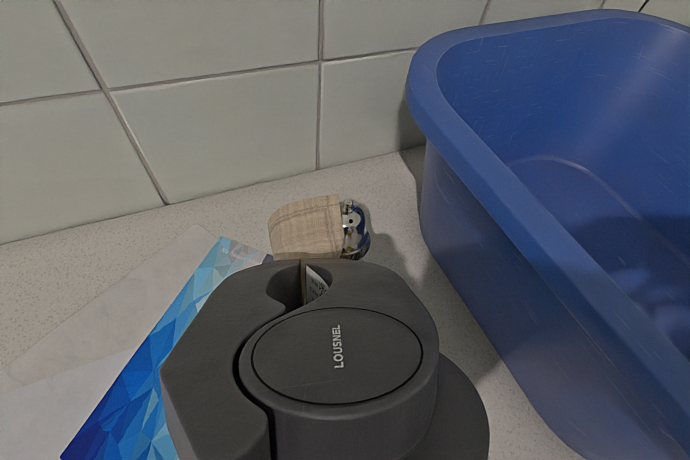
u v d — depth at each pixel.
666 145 0.343
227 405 0.059
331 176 0.368
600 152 0.392
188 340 0.079
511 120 0.350
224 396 0.061
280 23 0.241
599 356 0.172
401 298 0.101
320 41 0.265
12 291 0.266
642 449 0.171
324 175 0.368
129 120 0.252
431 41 0.251
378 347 0.076
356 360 0.071
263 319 0.089
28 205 0.273
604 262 0.337
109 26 0.204
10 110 0.217
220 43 0.236
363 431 0.058
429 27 0.292
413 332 0.081
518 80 0.313
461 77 0.279
